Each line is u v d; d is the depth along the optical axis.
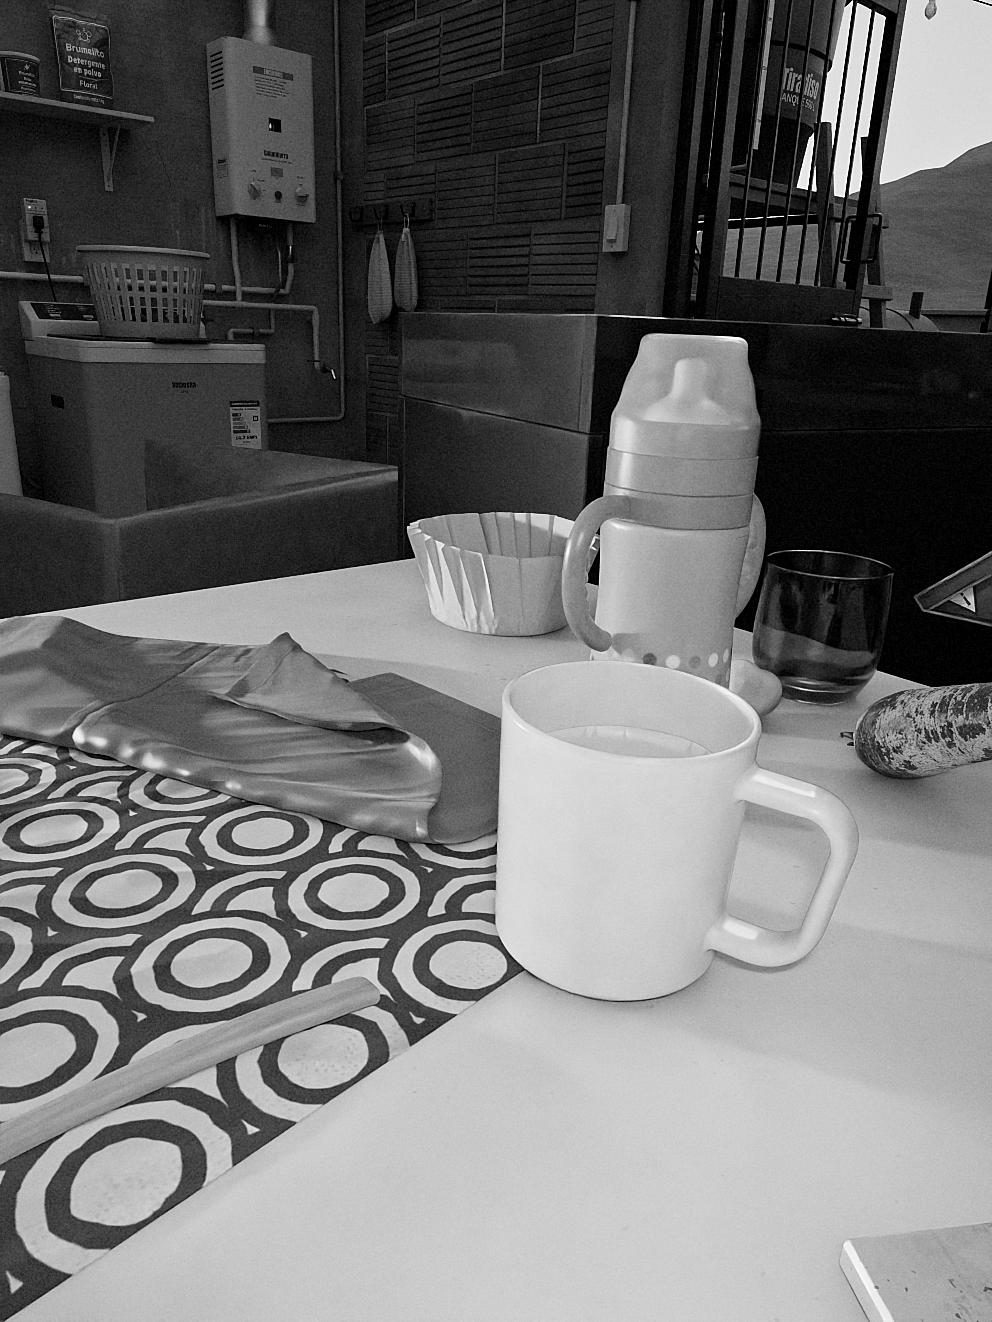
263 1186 0.249
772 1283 0.229
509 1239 0.237
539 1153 0.263
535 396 0.950
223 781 0.444
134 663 0.606
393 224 3.446
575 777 0.291
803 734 0.548
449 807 0.443
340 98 3.551
